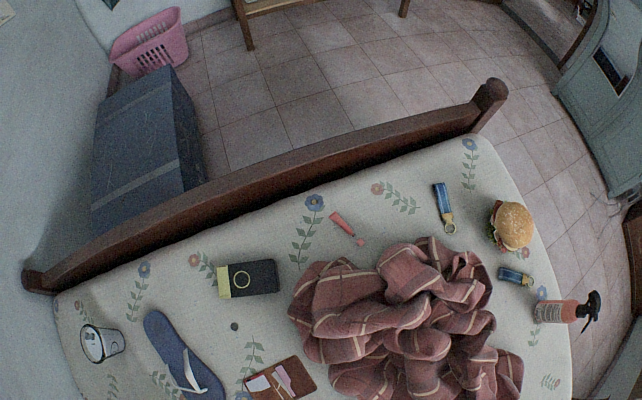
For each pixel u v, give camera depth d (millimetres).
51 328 439
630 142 724
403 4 1388
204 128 1201
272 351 447
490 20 1583
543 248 511
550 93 1341
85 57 933
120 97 903
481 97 567
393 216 528
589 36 883
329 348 404
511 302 468
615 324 819
